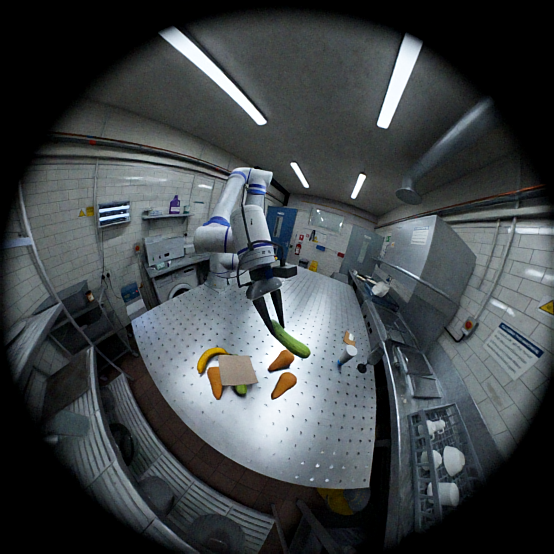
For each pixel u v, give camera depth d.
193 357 0.352
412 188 0.483
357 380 0.381
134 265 0.730
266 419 0.228
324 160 1.159
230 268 0.802
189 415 0.154
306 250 4.145
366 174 1.071
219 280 0.793
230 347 0.459
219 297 0.751
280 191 3.145
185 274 1.190
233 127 0.485
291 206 3.701
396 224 0.754
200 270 1.963
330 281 1.507
